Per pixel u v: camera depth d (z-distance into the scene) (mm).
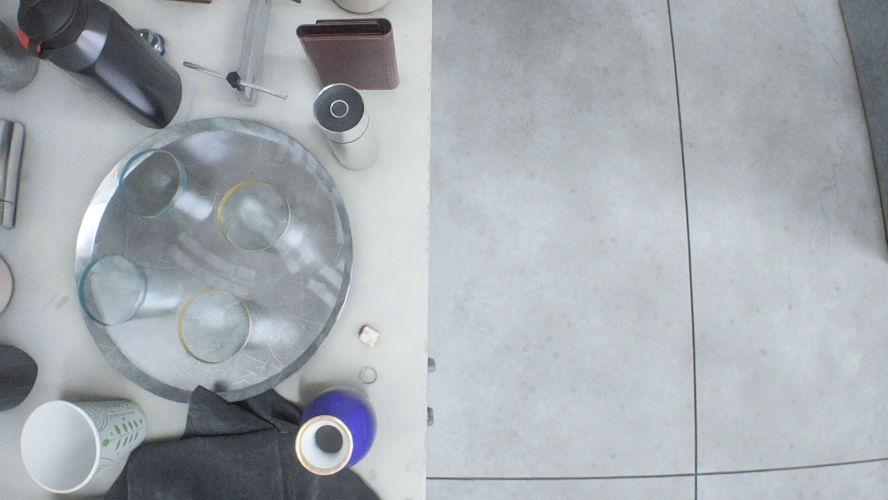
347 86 465
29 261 561
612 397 1359
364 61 523
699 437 1342
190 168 573
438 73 1494
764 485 1320
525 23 1517
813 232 1423
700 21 1520
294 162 574
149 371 540
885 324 1382
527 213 1433
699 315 1390
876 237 1420
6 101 590
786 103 1481
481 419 1352
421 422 535
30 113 588
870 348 1372
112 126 584
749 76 1493
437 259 1415
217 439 503
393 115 585
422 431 534
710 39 1511
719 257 1413
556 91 1485
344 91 477
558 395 1360
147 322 548
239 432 510
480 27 1516
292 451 511
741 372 1366
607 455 1337
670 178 1447
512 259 1414
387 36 479
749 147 1460
